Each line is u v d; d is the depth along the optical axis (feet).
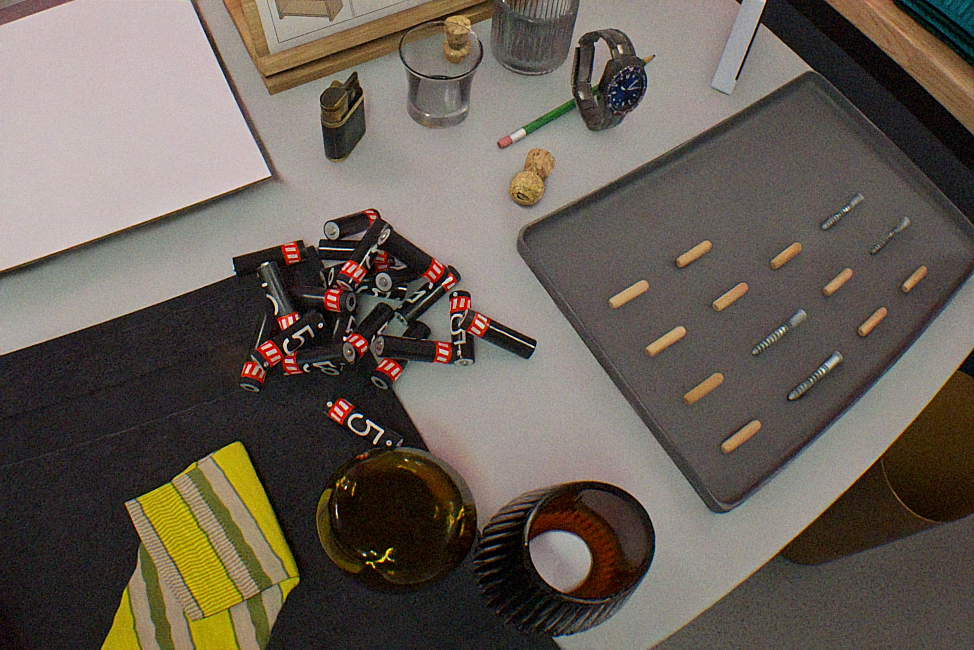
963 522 2.898
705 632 2.750
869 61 2.188
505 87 1.999
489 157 1.823
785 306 1.470
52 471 1.162
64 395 1.293
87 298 1.487
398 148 1.841
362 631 0.982
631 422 1.306
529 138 1.868
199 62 1.937
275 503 1.169
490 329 1.401
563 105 1.921
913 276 1.462
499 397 1.360
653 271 1.562
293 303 1.437
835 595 2.766
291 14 1.955
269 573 1.038
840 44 2.292
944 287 1.453
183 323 1.449
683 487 1.189
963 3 1.764
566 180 1.769
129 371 1.353
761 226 1.638
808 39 2.427
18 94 1.830
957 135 1.899
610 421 1.310
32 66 1.910
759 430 1.254
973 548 2.738
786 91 1.948
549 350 1.437
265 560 1.055
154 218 1.571
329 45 1.970
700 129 1.886
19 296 1.471
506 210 1.706
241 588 1.020
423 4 2.101
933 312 1.398
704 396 1.327
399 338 1.354
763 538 1.081
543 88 1.997
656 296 1.514
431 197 1.733
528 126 1.867
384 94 1.975
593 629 0.983
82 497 1.131
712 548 1.082
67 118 1.775
